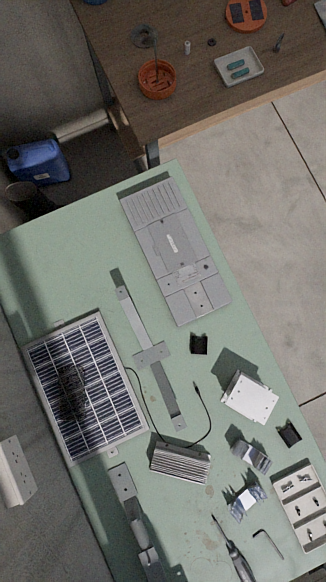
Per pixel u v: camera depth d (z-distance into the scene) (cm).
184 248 98.9
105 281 102.6
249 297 177.9
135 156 166.2
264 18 101.7
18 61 137.7
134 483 95.2
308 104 192.1
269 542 93.2
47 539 72.6
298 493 94.7
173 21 102.8
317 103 192.2
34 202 151.0
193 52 101.4
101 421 95.8
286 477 94.0
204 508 94.4
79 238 104.3
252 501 93.8
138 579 92.0
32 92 154.2
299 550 93.0
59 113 173.1
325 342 174.9
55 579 69.4
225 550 93.0
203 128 168.4
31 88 152.0
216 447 96.5
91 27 102.5
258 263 180.2
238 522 90.1
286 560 92.6
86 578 80.4
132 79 100.2
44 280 102.6
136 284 102.5
